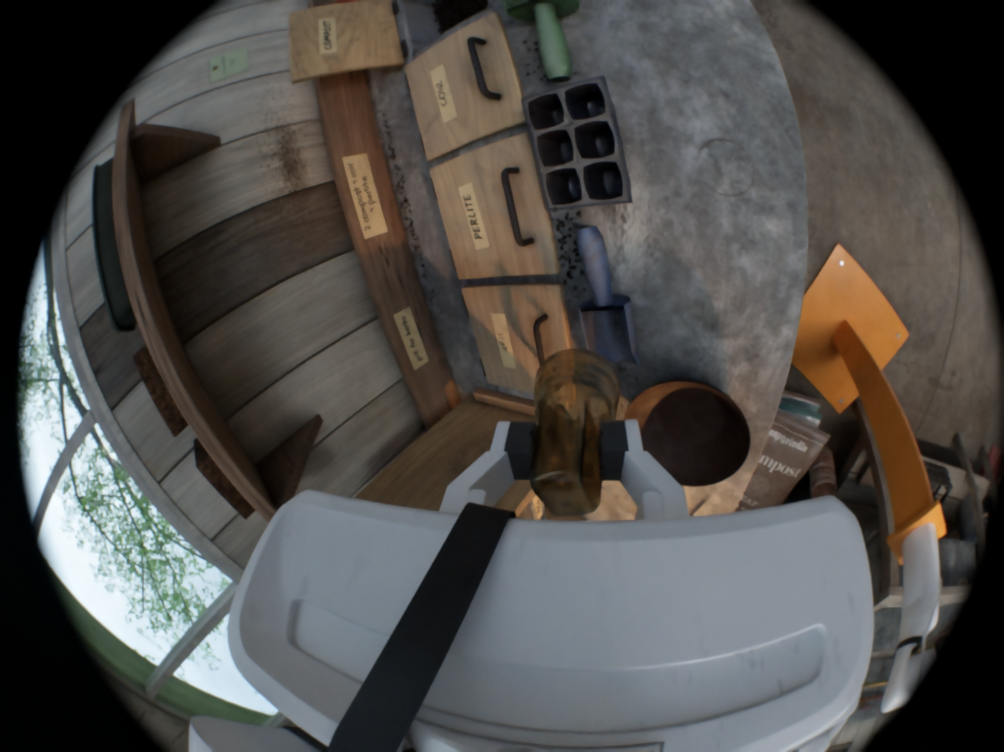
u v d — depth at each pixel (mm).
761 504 931
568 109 210
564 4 121
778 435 810
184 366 223
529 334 466
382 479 499
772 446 826
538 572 66
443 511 91
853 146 260
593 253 304
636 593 57
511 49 205
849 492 684
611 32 146
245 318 344
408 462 523
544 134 241
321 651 52
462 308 536
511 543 72
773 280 231
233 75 127
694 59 129
